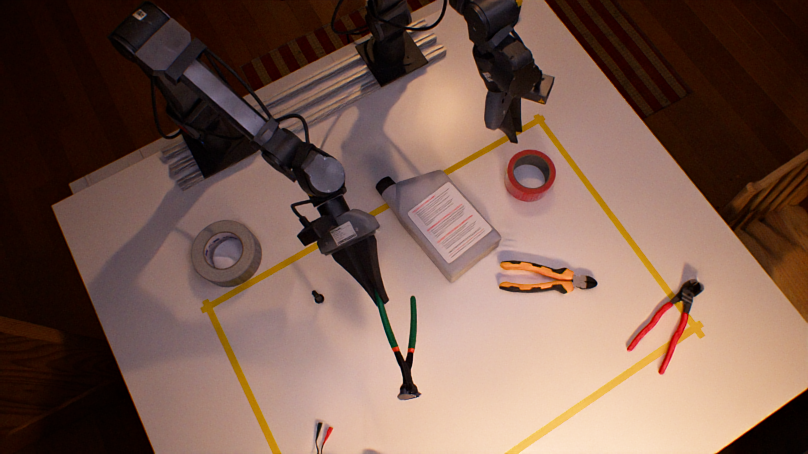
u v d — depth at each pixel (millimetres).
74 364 1499
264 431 1102
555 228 1229
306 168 893
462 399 1119
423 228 1169
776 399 1115
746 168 2232
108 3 2501
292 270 1204
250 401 1120
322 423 1104
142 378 1135
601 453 1086
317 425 1100
